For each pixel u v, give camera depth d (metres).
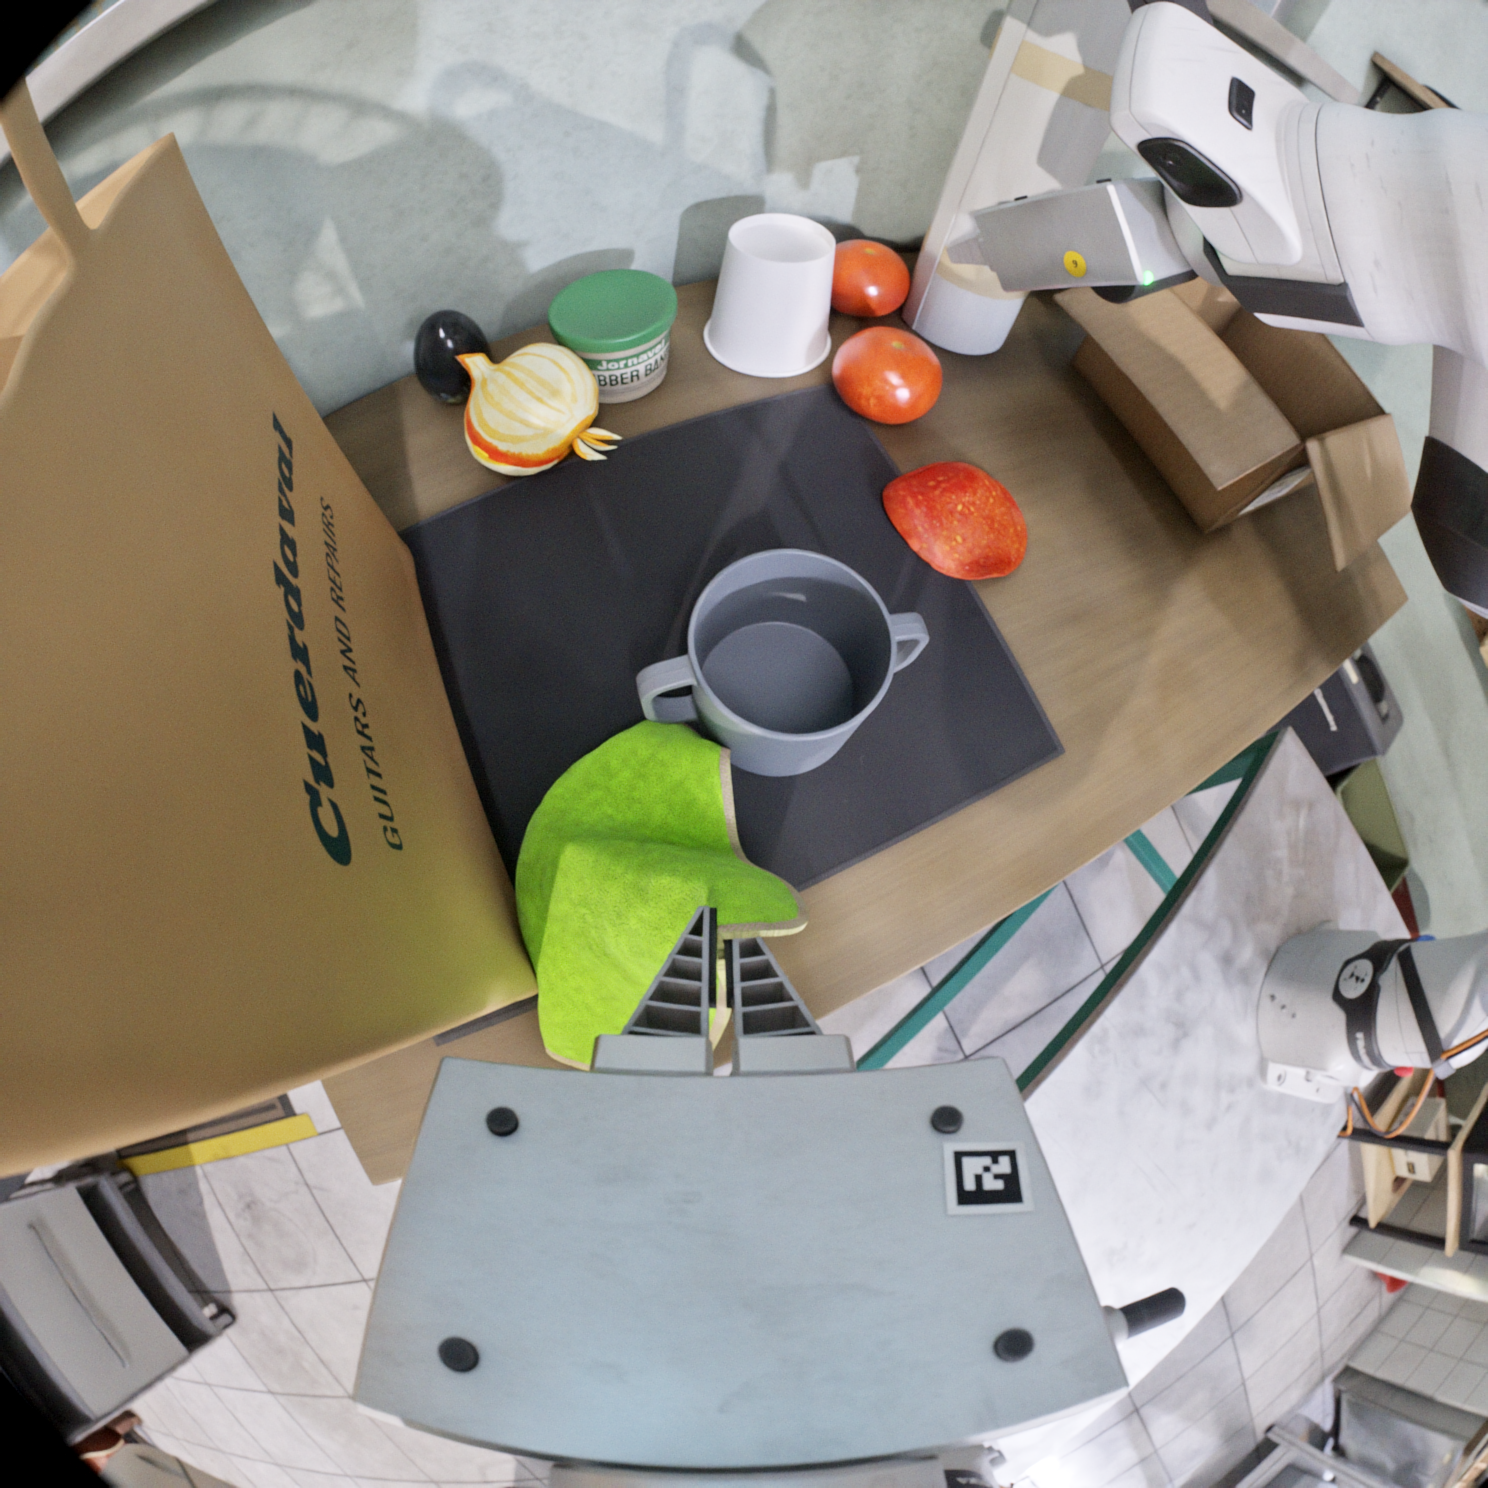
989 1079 0.112
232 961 0.073
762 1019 0.144
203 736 0.086
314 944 0.101
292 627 0.140
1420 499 0.155
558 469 0.333
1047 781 0.323
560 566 0.317
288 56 0.100
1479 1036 0.233
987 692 0.328
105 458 0.061
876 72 0.261
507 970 0.212
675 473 0.340
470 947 0.190
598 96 0.225
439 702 0.276
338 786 0.142
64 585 0.050
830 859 0.296
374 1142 0.229
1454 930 0.943
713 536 0.332
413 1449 0.558
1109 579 0.365
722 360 0.369
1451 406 0.125
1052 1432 0.332
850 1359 0.061
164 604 0.080
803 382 0.375
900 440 0.371
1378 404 0.334
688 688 0.308
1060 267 0.186
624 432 0.348
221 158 0.128
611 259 0.352
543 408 0.283
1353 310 0.110
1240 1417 0.725
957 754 0.317
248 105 0.111
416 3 0.114
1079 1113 0.437
